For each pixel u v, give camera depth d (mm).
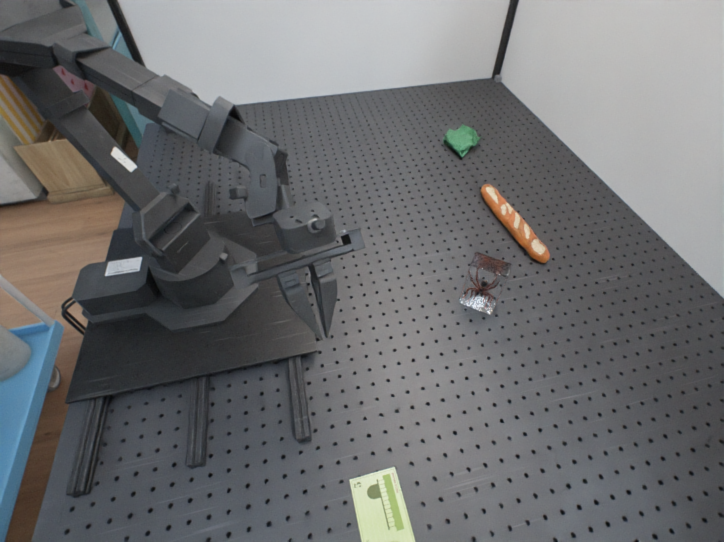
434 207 893
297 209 351
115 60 405
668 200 799
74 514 498
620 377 622
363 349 653
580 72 970
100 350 622
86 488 510
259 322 657
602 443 556
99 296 625
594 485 521
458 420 577
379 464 537
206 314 657
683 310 707
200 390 585
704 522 499
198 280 624
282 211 351
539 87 1132
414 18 1141
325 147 1054
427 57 1237
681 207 774
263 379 618
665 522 494
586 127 982
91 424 552
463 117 1162
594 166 979
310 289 736
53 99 471
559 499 510
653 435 564
